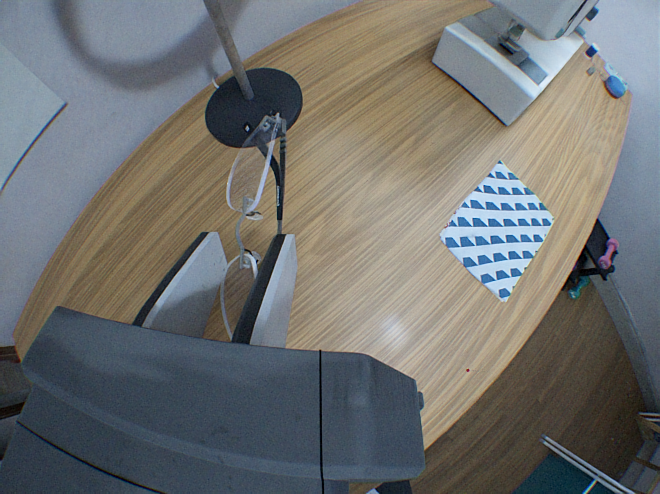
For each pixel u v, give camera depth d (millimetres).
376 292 307
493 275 308
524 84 263
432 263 312
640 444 818
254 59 365
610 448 853
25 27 87
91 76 208
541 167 334
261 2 301
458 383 288
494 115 347
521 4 174
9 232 224
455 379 289
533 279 307
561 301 1028
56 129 215
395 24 380
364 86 353
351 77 356
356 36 373
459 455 925
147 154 340
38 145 203
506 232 316
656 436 691
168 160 337
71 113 220
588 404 929
